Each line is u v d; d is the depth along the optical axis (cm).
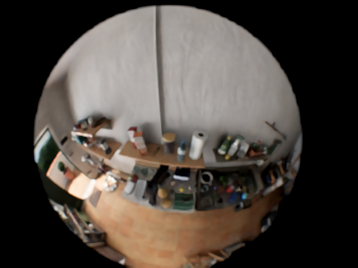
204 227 70.9
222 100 40.9
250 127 45.2
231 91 34.4
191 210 58.0
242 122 45.5
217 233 47.2
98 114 65.7
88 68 25.5
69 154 71.5
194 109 50.4
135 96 49.9
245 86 27.1
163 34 16.0
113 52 22.4
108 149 72.6
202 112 50.5
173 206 64.0
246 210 60.1
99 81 39.2
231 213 76.0
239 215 60.5
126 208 108.5
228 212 81.6
